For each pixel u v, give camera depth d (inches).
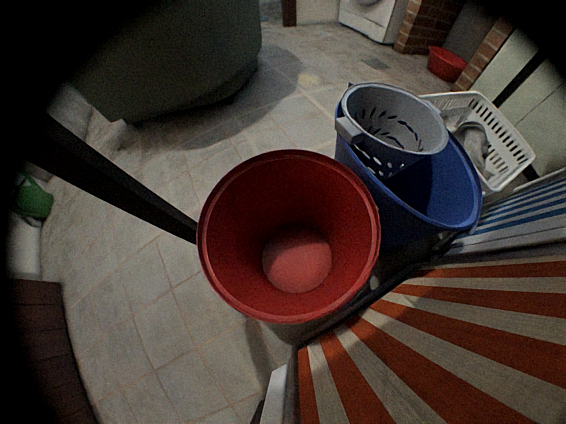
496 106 14.60
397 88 10.71
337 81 26.28
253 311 8.53
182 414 14.64
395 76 28.37
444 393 4.30
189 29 9.88
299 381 9.73
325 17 33.48
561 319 3.17
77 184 3.42
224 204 10.46
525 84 15.11
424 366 5.89
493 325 5.23
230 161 21.19
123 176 4.95
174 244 18.59
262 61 27.42
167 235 18.76
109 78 11.07
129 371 15.02
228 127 22.55
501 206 16.33
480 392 3.53
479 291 7.56
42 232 17.40
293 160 10.66
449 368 5.04
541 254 5.89
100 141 21.94
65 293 15.93
